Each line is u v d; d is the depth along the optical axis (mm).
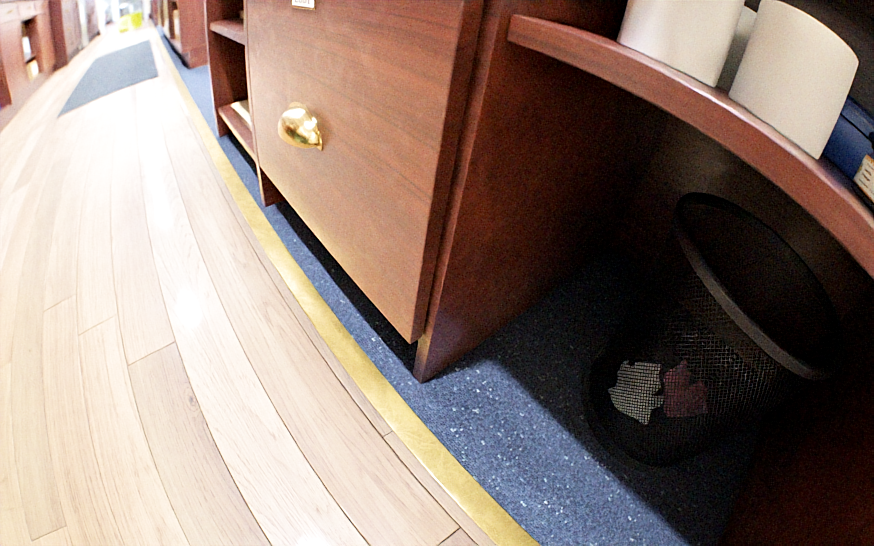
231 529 299
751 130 114
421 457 399
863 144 177
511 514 362
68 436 300
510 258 407
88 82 1425
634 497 378
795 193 107
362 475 377
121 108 1058
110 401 358
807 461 260
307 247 621
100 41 3142
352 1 239
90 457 295
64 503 236
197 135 888
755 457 402
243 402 412
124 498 279
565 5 204
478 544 334
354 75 279
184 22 1220
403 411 438
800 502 220
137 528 261
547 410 464
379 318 538
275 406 418
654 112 456
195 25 1270
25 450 251
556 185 372
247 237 620
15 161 756
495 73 210
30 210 583
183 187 705
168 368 418
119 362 401
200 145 846
